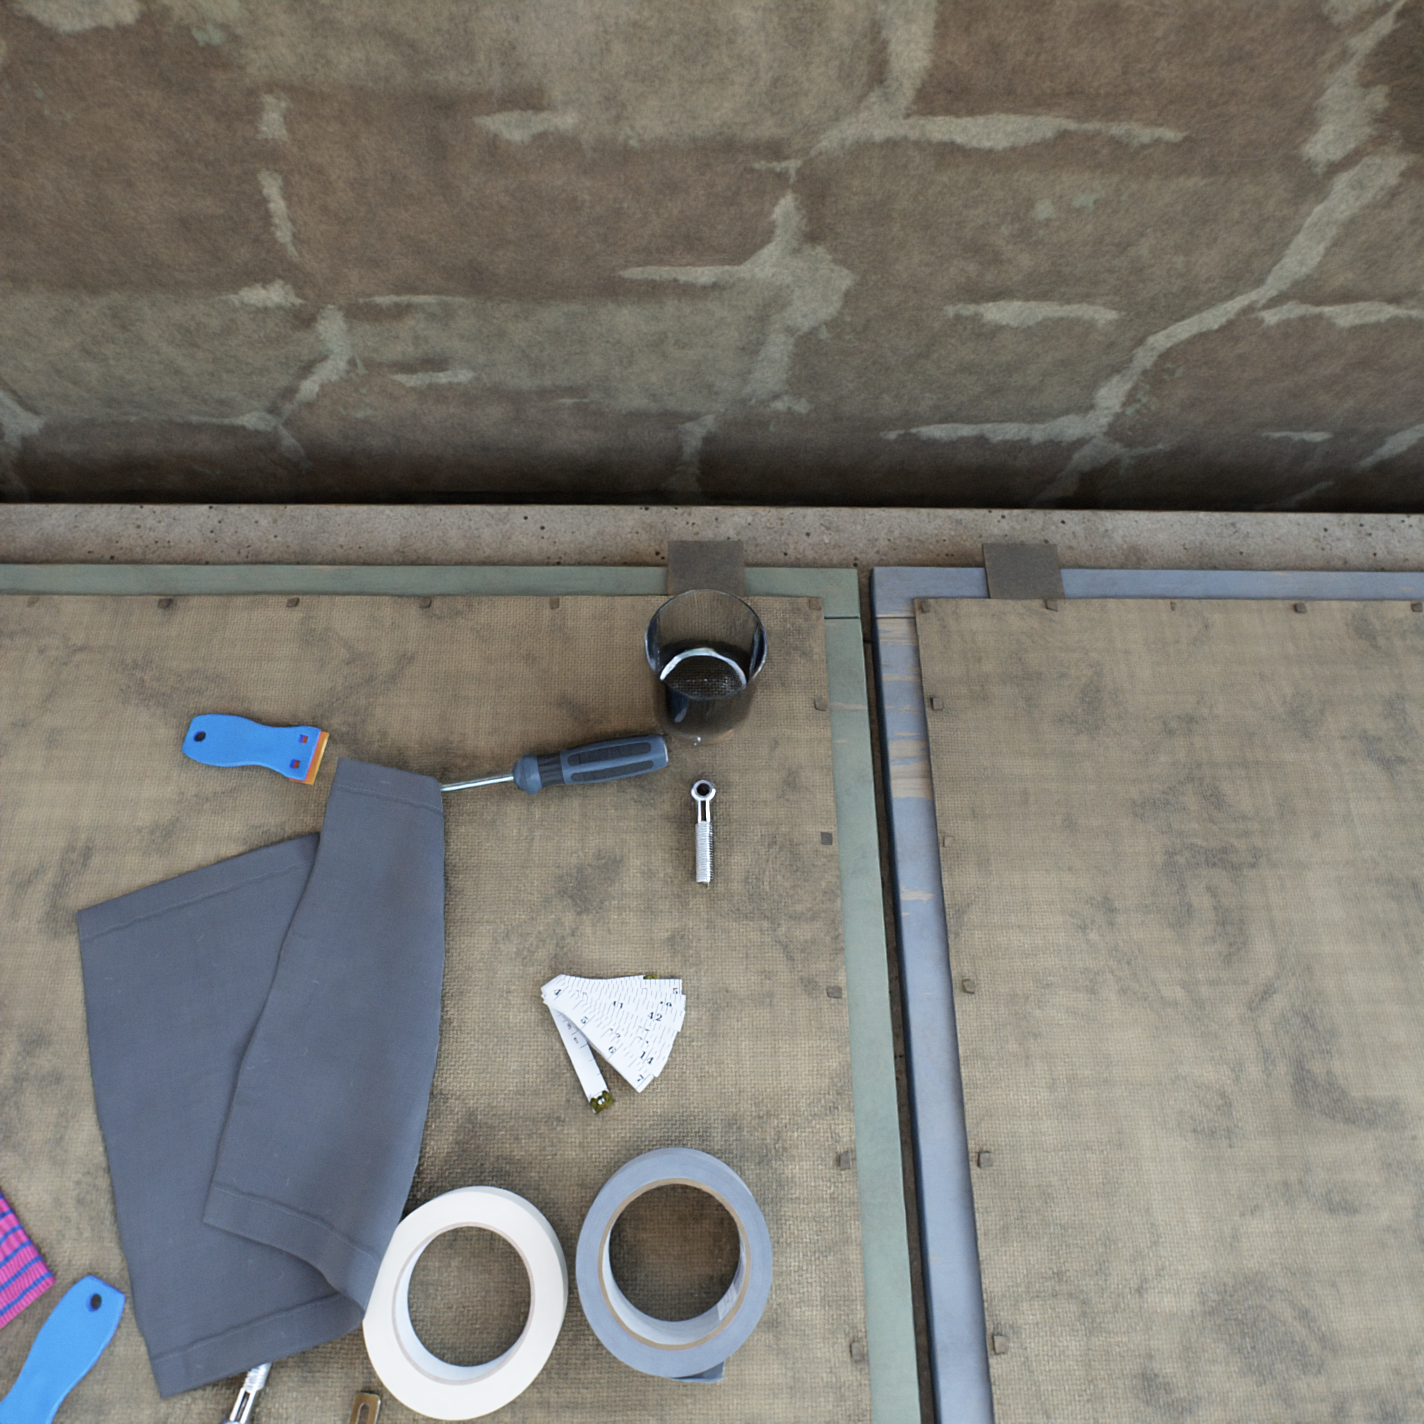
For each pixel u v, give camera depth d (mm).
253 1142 563
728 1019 602
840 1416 525
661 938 619
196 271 654
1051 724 682
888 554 761
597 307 696
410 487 906
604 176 581
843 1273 551
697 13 497
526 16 498
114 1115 569
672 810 652
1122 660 702
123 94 533
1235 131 567
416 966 593
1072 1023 608
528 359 752
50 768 647
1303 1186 576
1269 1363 540
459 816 645
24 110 539
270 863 627
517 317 706
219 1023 589
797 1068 592
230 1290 536
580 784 656
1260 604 724
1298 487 921
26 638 682
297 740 652
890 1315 548
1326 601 726
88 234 623
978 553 764
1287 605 723
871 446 857
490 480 892
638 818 648
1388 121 561
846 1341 539
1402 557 775
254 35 508
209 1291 536
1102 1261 557
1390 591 736
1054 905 635
